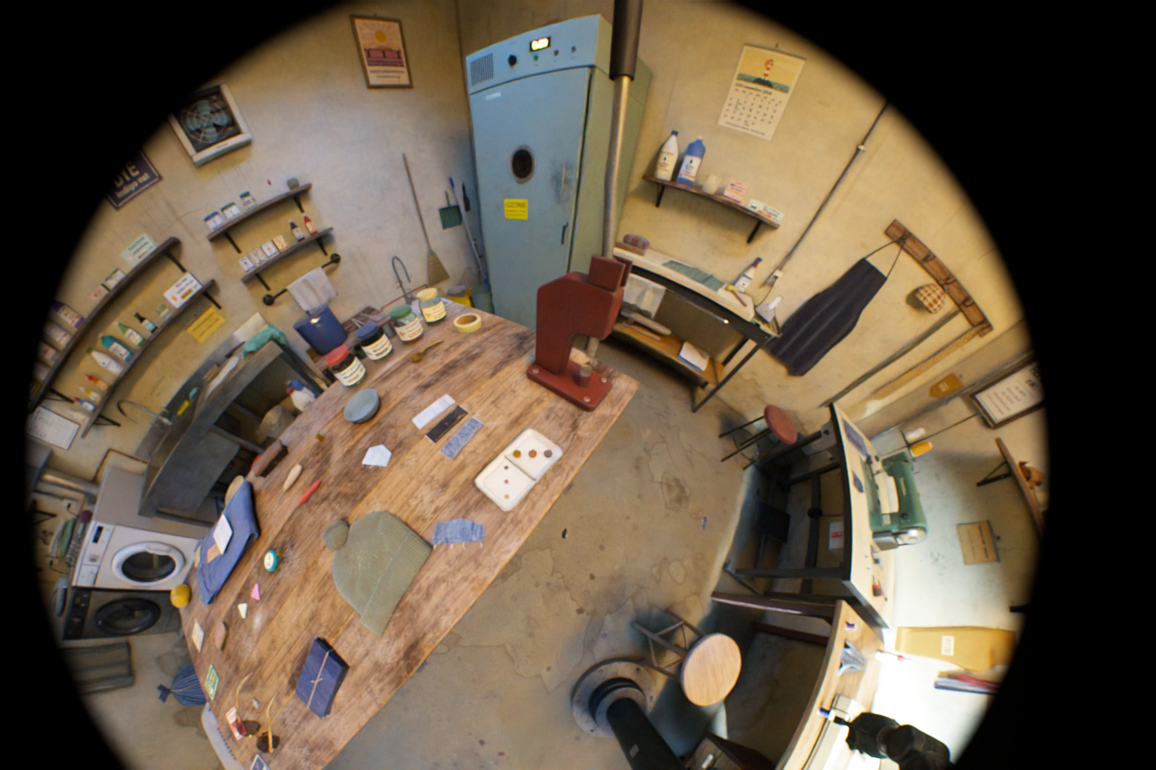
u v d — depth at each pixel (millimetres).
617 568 1080
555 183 650
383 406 442
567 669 867
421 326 527
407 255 1311
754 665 722
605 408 442
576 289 263
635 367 1715
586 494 1249
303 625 247
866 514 423
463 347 523
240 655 188
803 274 565
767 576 773
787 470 1338
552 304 309
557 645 921
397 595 276
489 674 851
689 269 933
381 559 298
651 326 1341
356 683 220
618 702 677
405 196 914
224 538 258
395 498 356
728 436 1452
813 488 933
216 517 833
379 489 362
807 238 421
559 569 1081
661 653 880
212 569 229
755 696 582
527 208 832
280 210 438
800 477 1084
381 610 262
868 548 366
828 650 283
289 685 191
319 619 257
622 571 1073
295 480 360
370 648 249
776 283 714
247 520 284
